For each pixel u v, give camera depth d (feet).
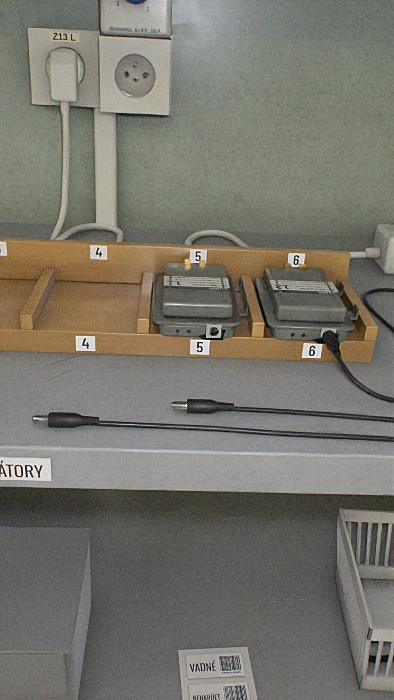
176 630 2.367
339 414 1.363
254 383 1.481
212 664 2.240
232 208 2.570
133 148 2.455
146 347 1.563
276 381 1.494
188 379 1.482
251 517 2.925
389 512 2.503
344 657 2.300
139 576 2.586
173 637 2.340
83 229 2.413
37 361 1.523
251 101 2.389
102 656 2.256
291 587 2.574
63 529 2.312
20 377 1.453
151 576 2.589
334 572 2.656
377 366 1.585
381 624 2.423
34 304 1.571
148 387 1.442
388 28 2.289
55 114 2.393
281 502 3.027
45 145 2.442
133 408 1.362
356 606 2.200
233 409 1.351
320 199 2.562
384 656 2.266
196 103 2.387
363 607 2.100
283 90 2.374
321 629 2.402
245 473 1.265
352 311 1.631
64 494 3.002
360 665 2.189
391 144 2.472
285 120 2.423
